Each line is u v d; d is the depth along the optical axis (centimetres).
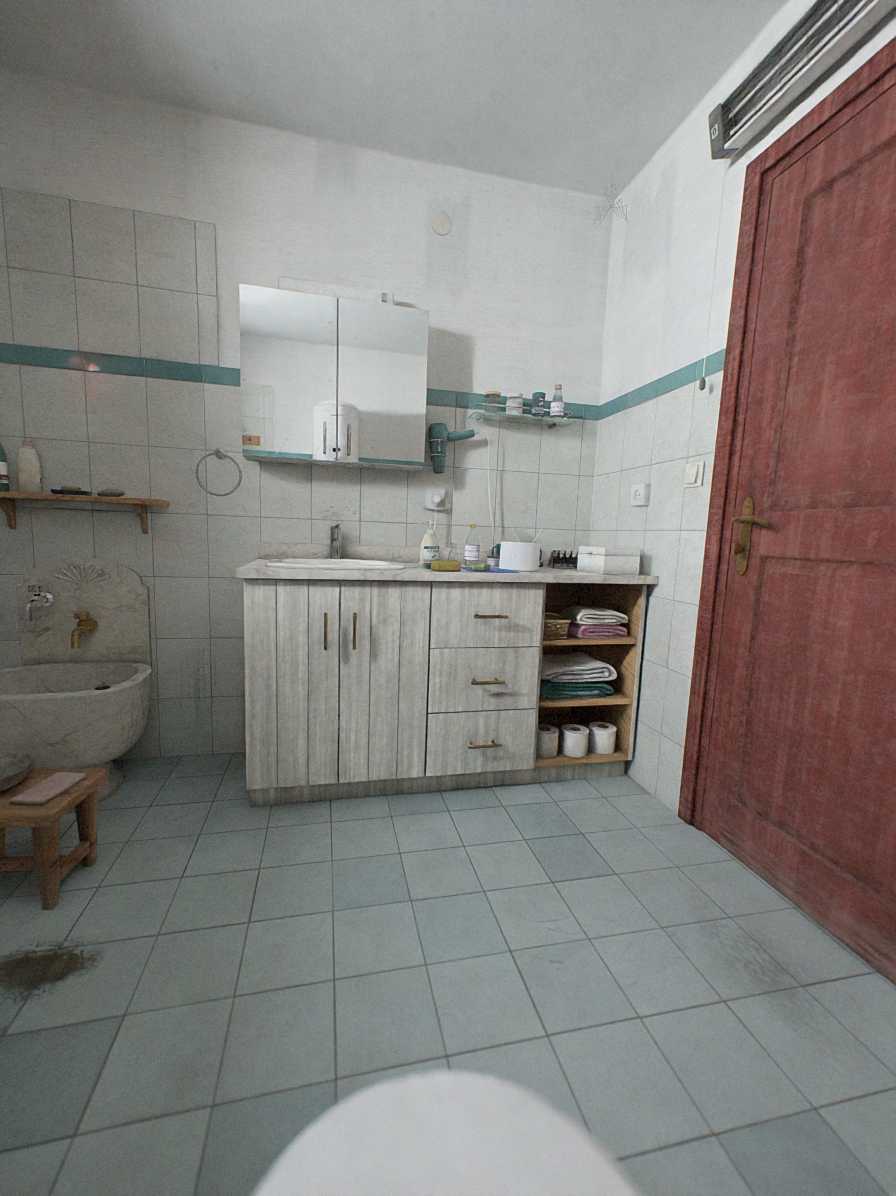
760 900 139.4
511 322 220.6
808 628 133.8
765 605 147.1
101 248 183.6
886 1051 99.5
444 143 194.5
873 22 116.5
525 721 189.0
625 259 215.9
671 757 183.8
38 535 191.1
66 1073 90.1
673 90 169.1
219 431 199.9
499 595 180.0
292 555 210.8
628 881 144.9
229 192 190.8
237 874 142.0
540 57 159.0
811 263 134.1
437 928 125.1
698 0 141.6
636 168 204.2
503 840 162.0
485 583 178.2
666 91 169.6
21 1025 98.4
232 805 176.9
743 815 153.5
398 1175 40.6
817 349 132.1
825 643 129.3
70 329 184.7
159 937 119.7
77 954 114.5
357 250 203.3
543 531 235.9
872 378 118.9
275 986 107.9
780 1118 87.3
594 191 218.2
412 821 170.8
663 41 153.1
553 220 218.8
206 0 146.3
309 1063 92.8
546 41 154.0
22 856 135.0
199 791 185.5
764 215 147.9
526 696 187.7
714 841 166.0
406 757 180.3
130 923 123.6
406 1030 99.4
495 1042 97.7
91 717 163.7
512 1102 46.3
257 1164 78.2
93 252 183.2
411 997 106.4
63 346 184.9
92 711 163.5
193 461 199.3
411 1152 42.1
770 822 146.2
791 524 138.3
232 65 166.0
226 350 197.6
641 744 201.0
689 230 178.3
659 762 190.3
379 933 122.9
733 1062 96.0
